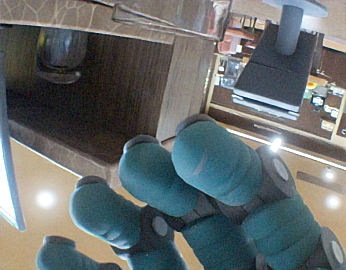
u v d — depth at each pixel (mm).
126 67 479
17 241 2267
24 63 590
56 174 3662
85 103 528
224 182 57
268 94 326
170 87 471
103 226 68
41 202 2974
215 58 8033
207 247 72
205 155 55
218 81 8059
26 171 3512
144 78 468
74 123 501
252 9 506
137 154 66
